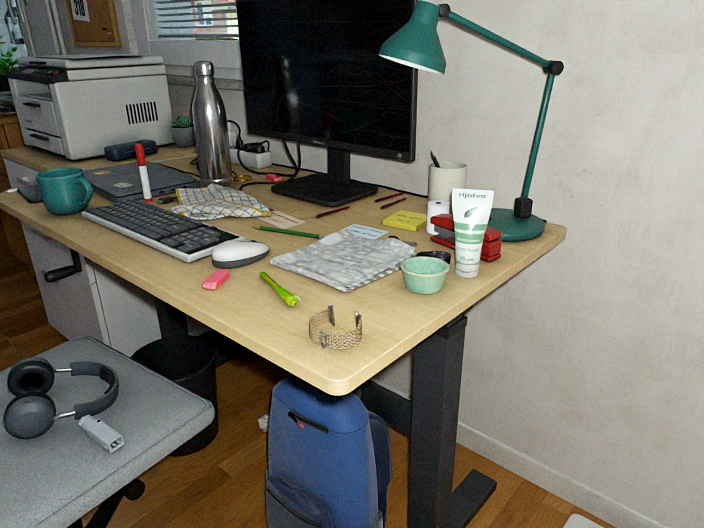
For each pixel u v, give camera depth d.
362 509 1.071
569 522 1.251
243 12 1.286
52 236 1.094
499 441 1.434
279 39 1.234
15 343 2.056
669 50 0.910
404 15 0.999
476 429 1.477
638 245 1.042
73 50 2.392
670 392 1.089
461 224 0.826
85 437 0.901
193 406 0.984
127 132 1.702
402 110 1.068
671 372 1.075
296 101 1.261
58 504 0.787
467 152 1.229
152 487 1.394
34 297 2.416
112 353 1.150
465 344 1.409
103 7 2.082
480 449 1.479
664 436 1.126
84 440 0.894
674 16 0.891
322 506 1.071
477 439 1.475
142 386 1.042
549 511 1.309
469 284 0.825
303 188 1.293
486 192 0.805
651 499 1.191
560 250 1.152
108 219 1.086
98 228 1.086
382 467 1.182
